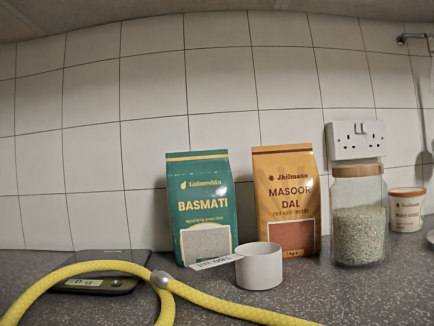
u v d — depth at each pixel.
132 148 0.606
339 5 0.579
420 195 0.514
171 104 0.609
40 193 0.595
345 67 0.627
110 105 0.603
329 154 0.621
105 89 0.603
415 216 0.518
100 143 0.602
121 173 0.604
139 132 0.606
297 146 0.551
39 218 0.594
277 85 0.620
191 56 0.611
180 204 0.498
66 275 0.373
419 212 0.518
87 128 0.601
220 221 0.507
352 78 0.628
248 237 0.616
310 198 0.497
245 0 0.571
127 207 0.605
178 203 0.499
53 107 0.596
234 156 0.615
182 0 0.553
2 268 0.459
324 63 0.625
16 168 0.591
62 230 0.597
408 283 0.313
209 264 0.362
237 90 0.616
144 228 0.607
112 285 0.372
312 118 0.623
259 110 0.618
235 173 0.615
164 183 0.609
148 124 0.607
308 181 0.500
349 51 0.628
